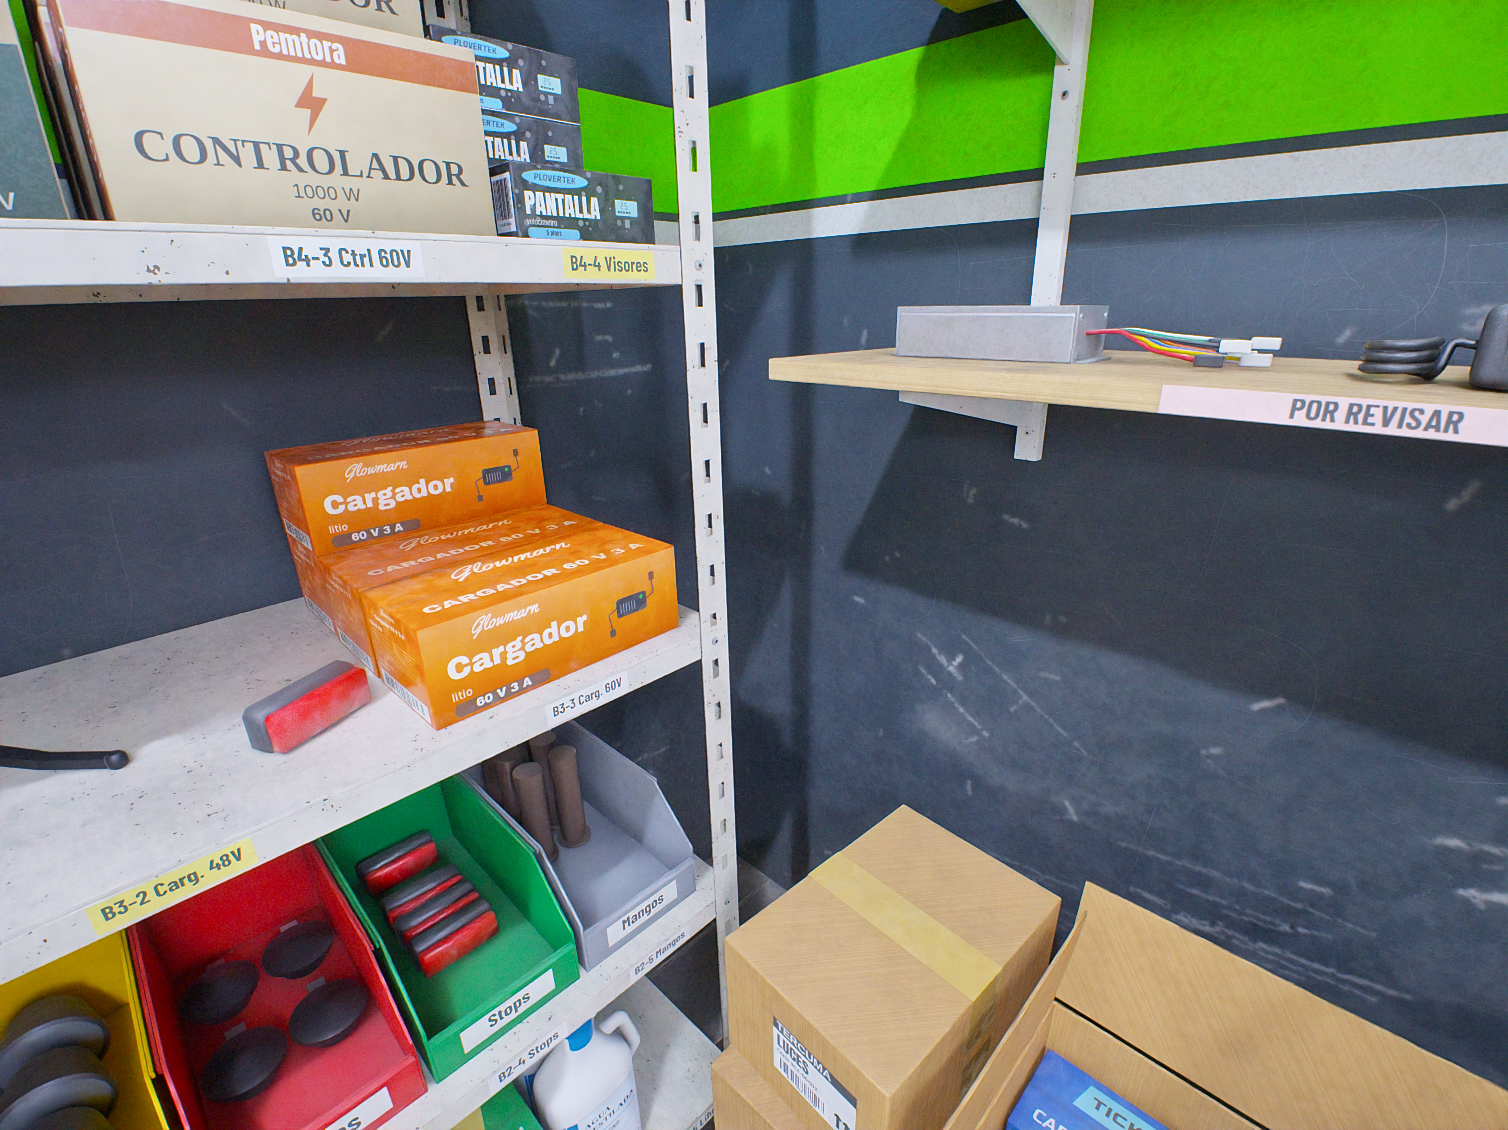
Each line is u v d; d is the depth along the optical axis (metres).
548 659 0.574
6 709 0.547
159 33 0.323
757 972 0.624
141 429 0.633
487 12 0.759
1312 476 0.601
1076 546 0.767
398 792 0.483
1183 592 0.702
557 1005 0.667
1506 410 0.306
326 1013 0.625
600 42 0.859
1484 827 0.579
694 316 0.569
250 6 0.344
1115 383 0.420
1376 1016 0.676
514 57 0.525
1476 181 0.484
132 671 0.606
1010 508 0.809
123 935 0.595
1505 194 0.476
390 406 0.787
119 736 0.511
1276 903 0.717
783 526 1.077
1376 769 0.624
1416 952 0.638
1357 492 0.582
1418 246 0.515
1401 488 0.561
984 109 0.708
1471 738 0.570
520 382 0.893
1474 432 0.315
